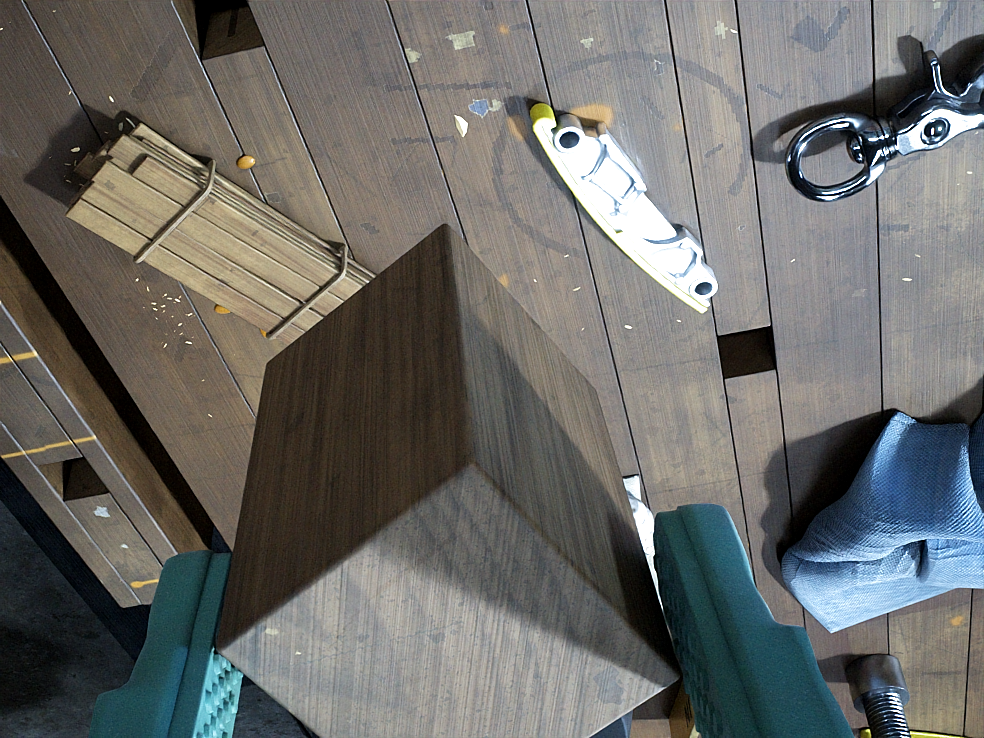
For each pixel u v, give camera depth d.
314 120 0.454
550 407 0.225
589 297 0.520
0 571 2.126
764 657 0.172
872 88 0.453
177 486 0.647
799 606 0.686
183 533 0.644
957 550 0.602
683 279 0.503
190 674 0.179
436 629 0.183
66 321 0.562
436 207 0.484
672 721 0.756
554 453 0.208
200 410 0.559
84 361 0.572
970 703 0.768
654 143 0.467
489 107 0.453
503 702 0.190
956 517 0.561
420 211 0.485
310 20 0.426
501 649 0.186
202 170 0.459
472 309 0.222
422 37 0.432
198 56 0.434
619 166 0.464
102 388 0.584
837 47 0.441
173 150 0.453
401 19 0.427
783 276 0.516
